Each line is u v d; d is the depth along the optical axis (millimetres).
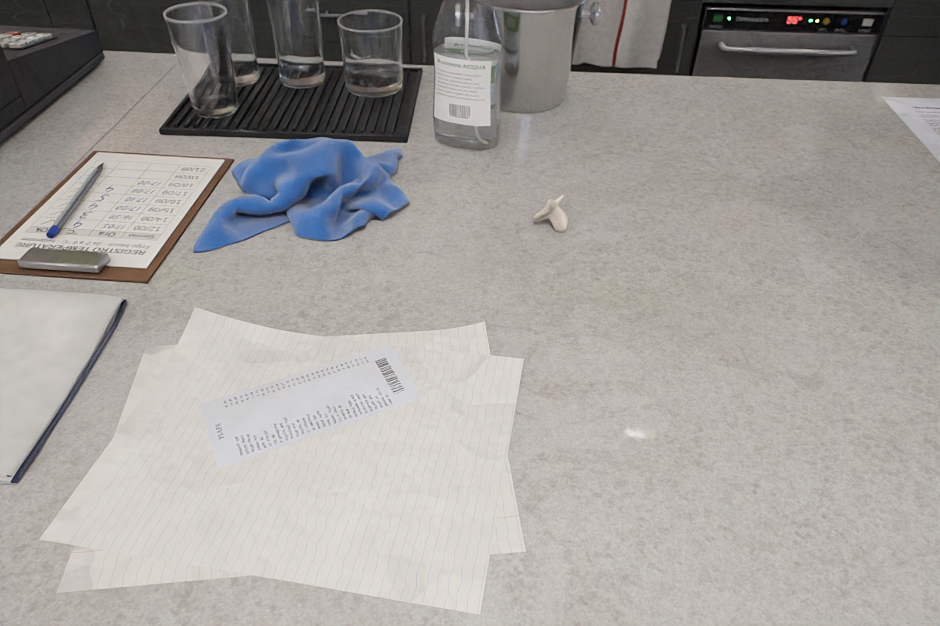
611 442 533
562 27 890
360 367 586
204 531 469
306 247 717
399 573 449
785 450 530
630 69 2060
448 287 671
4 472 490
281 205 743
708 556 463
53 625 422
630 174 840
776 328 634
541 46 896
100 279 669
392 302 653
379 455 518
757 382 583
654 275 691
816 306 659
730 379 585
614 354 605
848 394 575
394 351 601
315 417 544
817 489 504
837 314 651
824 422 552
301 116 926
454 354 599
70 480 500
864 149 896
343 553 458
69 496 490
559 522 480
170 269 685
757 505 493
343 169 796
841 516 488
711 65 2039
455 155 869
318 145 781
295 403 555
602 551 464
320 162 768
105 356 593
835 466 520
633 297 664
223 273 682
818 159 875
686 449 529
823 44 1985
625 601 438
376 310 644
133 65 1060
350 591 439
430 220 758
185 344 599
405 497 491
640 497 496
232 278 676
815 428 547
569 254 715
